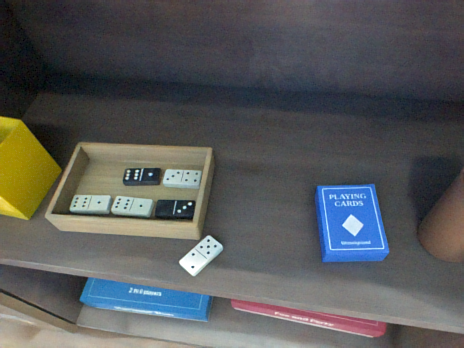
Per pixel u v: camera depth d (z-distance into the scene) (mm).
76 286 615
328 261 317
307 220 341
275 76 421
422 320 288
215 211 352
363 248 302
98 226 331
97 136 415
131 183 363
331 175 367
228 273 318
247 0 347
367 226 312
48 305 545
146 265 327
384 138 388
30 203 356
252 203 355
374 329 538
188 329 614
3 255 341
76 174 366
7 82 409
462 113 400
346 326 552
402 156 374
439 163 366
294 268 317
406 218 336
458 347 389
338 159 377
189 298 584
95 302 590
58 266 332
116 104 441
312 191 358
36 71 451
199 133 407
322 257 317
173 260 328
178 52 414
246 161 383
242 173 375
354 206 323
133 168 369
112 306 598
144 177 362
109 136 413
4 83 405
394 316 291
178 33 392
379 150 380
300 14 351
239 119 415
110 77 466
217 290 311
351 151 381
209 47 401
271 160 381
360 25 351
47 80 473
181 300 583
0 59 395
